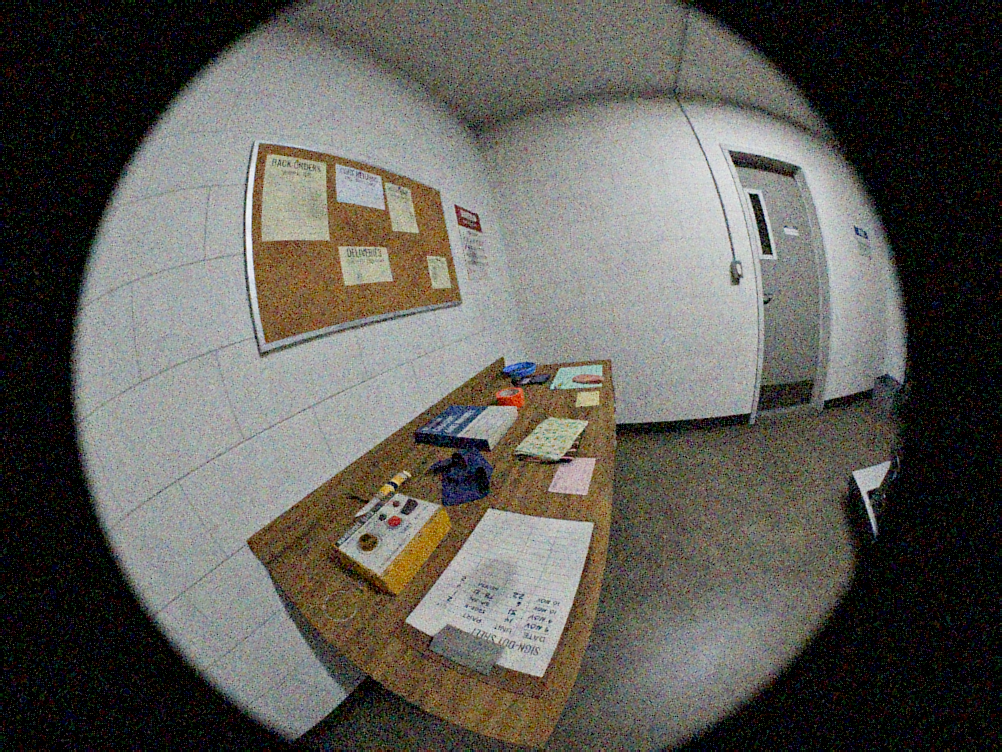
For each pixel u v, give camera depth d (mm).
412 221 890
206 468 277
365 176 657
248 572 281
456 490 564
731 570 542
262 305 418
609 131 1180
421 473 659
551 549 355
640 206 1325
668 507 1068
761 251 1075
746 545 599
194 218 218
